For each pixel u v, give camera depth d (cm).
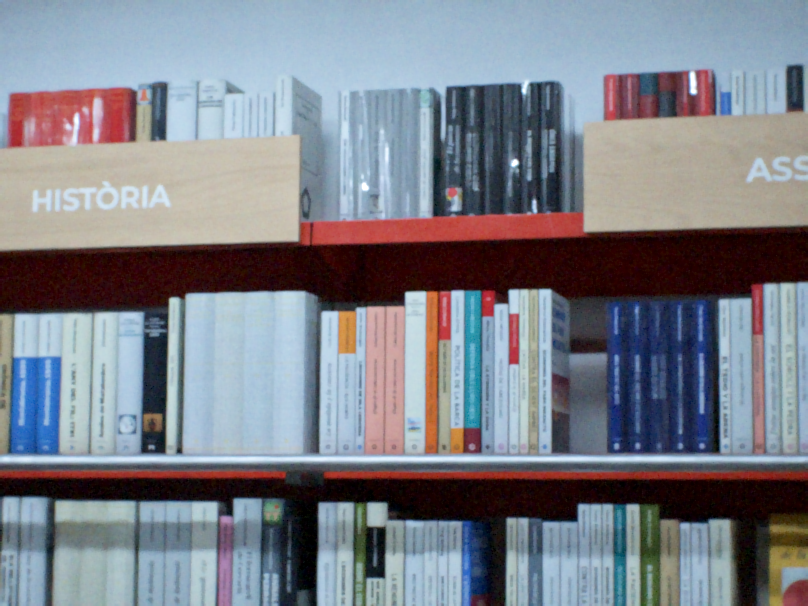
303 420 278.9
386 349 276.2
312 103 299.8
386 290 302.9
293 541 276.6
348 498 293.3
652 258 292.5
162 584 281.3
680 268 291.3
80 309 317.6
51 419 288.8
